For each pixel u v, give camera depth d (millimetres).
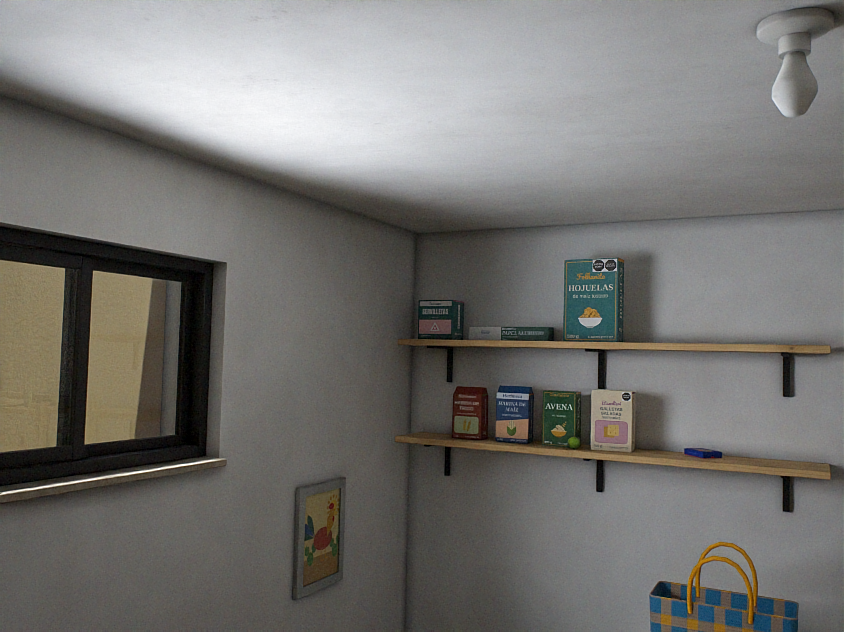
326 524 2477
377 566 2792
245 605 2141
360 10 1085
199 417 2046
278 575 2274
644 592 2577
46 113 1584
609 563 2636
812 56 1204
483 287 2913
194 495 1964
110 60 1299
